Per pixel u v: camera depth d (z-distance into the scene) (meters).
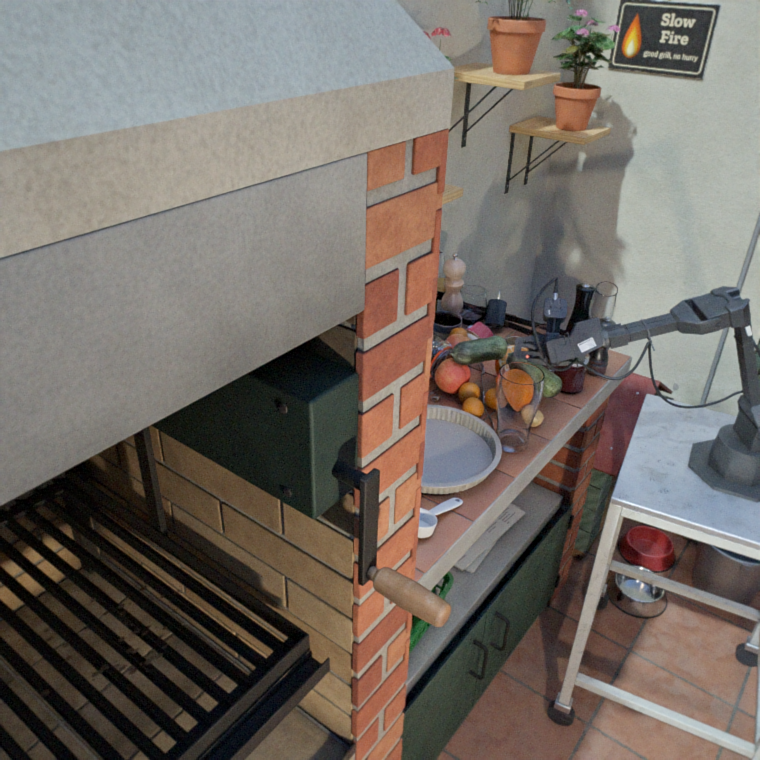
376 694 0.974
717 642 2.130
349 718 0.965
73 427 0.423
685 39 2.113
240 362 0.522
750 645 2.016
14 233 0.355
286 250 0.521
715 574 2.191
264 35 0.463
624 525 2.557
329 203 0.543
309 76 0.489
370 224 0.597
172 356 0.467
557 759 1.807
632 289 2.533
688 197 2.293
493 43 1.723
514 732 1.867
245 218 0.478
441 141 0.639
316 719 1.033
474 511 1.327
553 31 2.220
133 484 1.085
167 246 0.434
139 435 0.915
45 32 0.358
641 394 2.239
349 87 0.517
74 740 0.990
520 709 1.924
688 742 1.856
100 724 1.011
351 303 0.611
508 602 1.788
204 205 0.446
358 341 0.660
